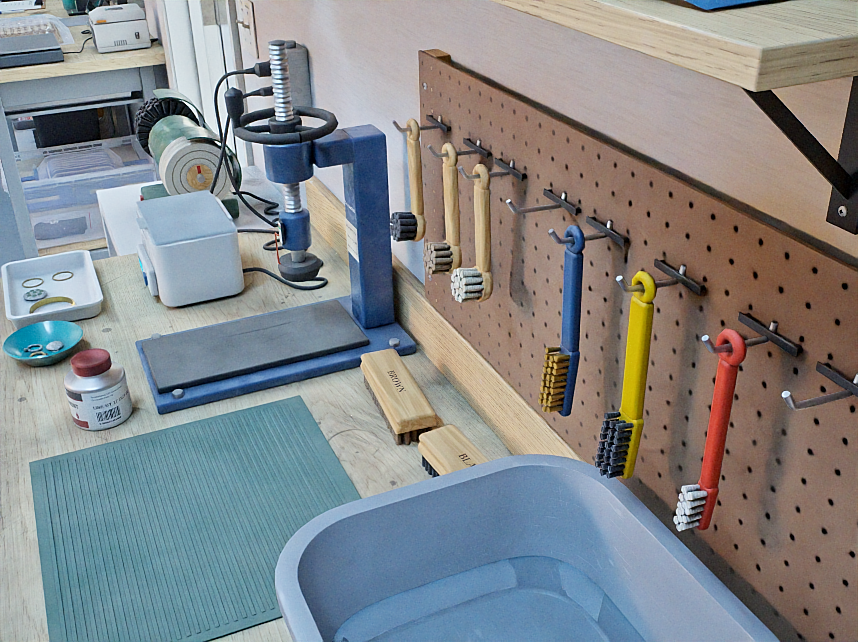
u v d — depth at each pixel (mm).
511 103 938
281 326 1375
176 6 2948
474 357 1179
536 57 926
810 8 435
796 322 635
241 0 1972
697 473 779
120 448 1158
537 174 931
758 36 387
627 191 785
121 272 1610
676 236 737
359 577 838
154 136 1862
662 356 790
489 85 978
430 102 1124
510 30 962
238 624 905
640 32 438
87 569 975
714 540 778
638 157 805
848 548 635
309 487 1083
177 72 3035
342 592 828
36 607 934
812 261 609
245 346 1326
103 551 999
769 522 707
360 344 1334
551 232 794
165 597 938
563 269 914
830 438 629
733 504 743
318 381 1290
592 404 918
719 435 673
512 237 1000
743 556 746
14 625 914
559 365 853
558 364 852
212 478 1102
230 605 925
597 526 856
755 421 696
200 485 1092
